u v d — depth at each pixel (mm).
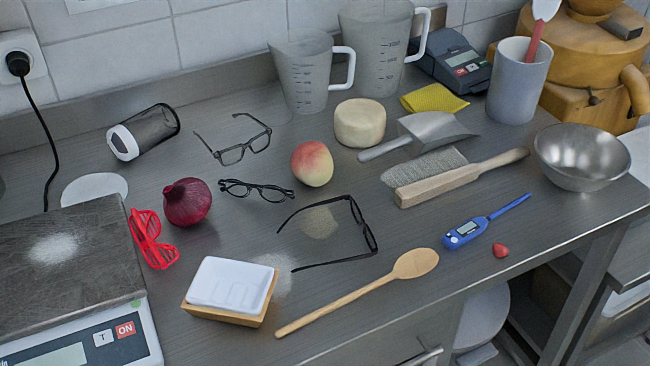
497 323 1435
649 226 1404
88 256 861
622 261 1326
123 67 1189
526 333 1676
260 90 1335
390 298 914
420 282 936
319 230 1019
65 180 1115
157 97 1248
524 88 1168
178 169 1137
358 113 1168
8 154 1172
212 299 882
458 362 1428
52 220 914
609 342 1653
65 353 786
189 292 862
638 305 1577
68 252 866
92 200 947
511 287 1793
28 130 1161
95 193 1086
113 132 1107
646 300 1585
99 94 1185
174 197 988
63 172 1132
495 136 1209
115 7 1108
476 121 1246
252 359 837
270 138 1207
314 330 872
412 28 1460
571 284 1553
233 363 833
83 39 1118
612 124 1512
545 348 1493
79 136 1213
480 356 1437
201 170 1135
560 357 1488
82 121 1202
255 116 1262
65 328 801
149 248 990
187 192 993
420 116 1192
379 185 1102
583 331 1449
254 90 1335
